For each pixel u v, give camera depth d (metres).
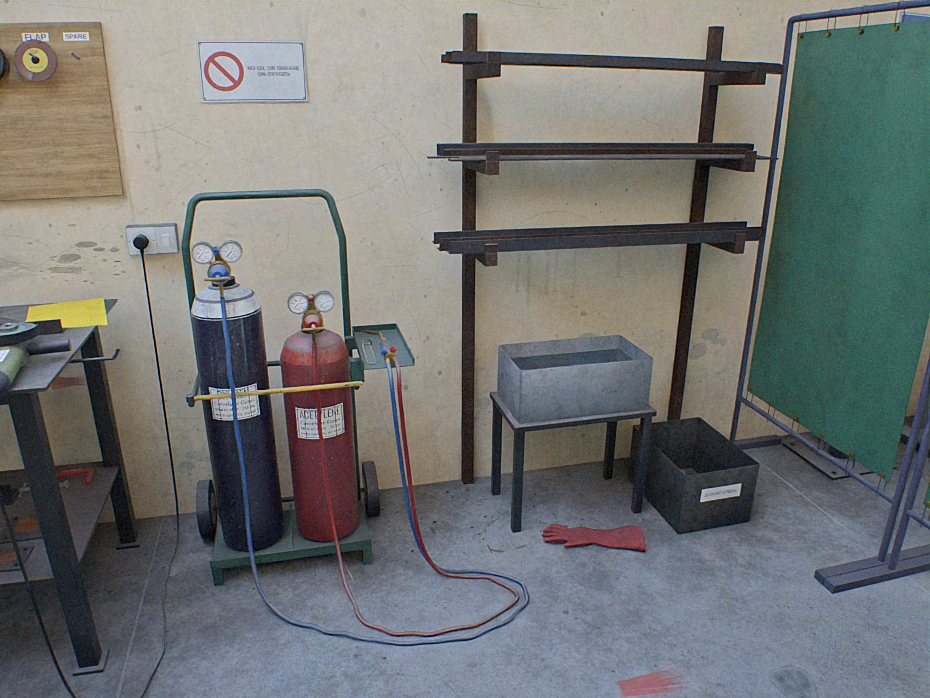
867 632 1.926
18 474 2.110
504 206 2.410
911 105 1.949
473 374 2.548
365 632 1.937
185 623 1.953
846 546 2.316
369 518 2.475
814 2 2.449
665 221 2.591
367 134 2.212
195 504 2.484
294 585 2.123
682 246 2.646
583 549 2.311
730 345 2.862
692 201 2.577
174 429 2.371
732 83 2.277
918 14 2.570
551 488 2.677
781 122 2.578
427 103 2.227
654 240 2.277
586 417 2.319
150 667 1.792
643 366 2.316
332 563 2.229
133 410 2.312
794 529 2.414
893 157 2.026
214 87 2.046
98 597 2.045
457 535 2.383
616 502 2.585
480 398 2.640
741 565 2.226
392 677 1.783
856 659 1.830
